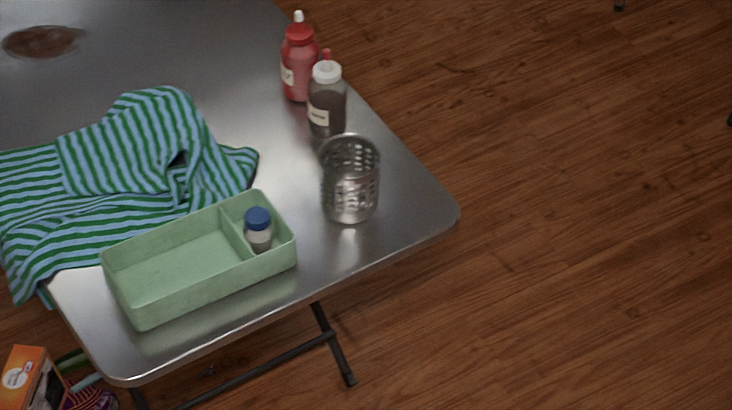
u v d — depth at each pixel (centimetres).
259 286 198.3
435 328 281.1
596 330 281.5
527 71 329.8
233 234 198.6
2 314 281.2
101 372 188.8
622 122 319.6
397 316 282.8
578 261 293.0
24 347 247.7
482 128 317.5
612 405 270.1
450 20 340.9
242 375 259.0
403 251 203.4
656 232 298.5
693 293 288.1
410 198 209.6
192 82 224.6
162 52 229.0
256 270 195.4
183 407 254.4
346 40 335.5
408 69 329.5
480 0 345.9
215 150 210.8
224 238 203.3
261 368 260.3
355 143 202.6
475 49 334.4
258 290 197.8
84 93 222.5
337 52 332.8
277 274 199.7
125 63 227.1
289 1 344.3
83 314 194.5
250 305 196.1
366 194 200.3
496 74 329.0
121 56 228.2
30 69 225.8
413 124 317.8
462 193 304.6
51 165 211.5
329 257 201.9
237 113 220.3
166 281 198.0
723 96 325.7
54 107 220.4
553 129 317.7
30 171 210.2
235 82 224.8
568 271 291.2
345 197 199.6
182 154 214.4
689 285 289.4
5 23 232.8
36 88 223.0
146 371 188.6
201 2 237.1
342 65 329.9
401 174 212.7
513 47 335.1
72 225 200.8
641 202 304.0
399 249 203.2
